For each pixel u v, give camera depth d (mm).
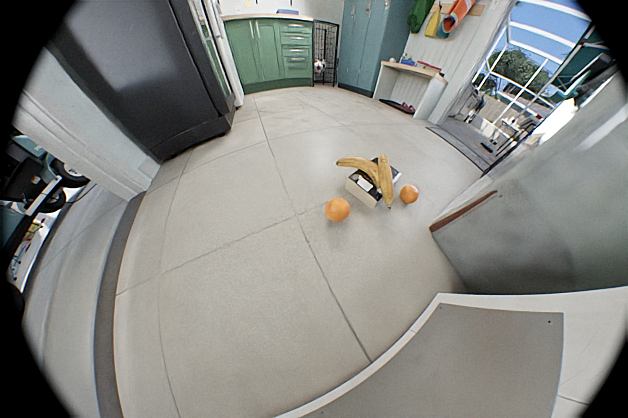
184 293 165
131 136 218
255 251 236
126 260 155
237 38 616
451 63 537
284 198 312
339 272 228
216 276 197
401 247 260
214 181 334
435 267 234
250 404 83
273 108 758
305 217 287
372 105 995
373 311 190
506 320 52
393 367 103
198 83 263
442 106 843
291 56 1012
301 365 135
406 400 54
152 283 153
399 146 527
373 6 468
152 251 191
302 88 1397
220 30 265
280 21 630
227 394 85
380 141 529
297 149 436
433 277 222
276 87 1310
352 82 1306
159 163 378
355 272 229
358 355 148
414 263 240
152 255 185
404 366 96
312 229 272
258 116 660
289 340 157
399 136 603
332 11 796
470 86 1252
